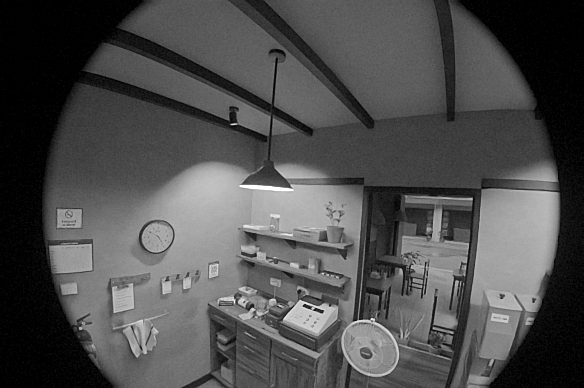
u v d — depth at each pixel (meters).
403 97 1.395
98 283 1.402
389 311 4.213
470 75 1.040
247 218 2.573
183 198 1.932
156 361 1.749
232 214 2.392
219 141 2.197
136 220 1.619
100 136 1.368
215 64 1.164
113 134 1.438
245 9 0.702
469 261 1.425
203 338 2.157
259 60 1.122
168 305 1.853
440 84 1.180
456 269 4.710
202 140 2.043
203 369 2.156
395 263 5.143
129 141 1.534
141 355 1.643
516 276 1.260
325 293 2.051
